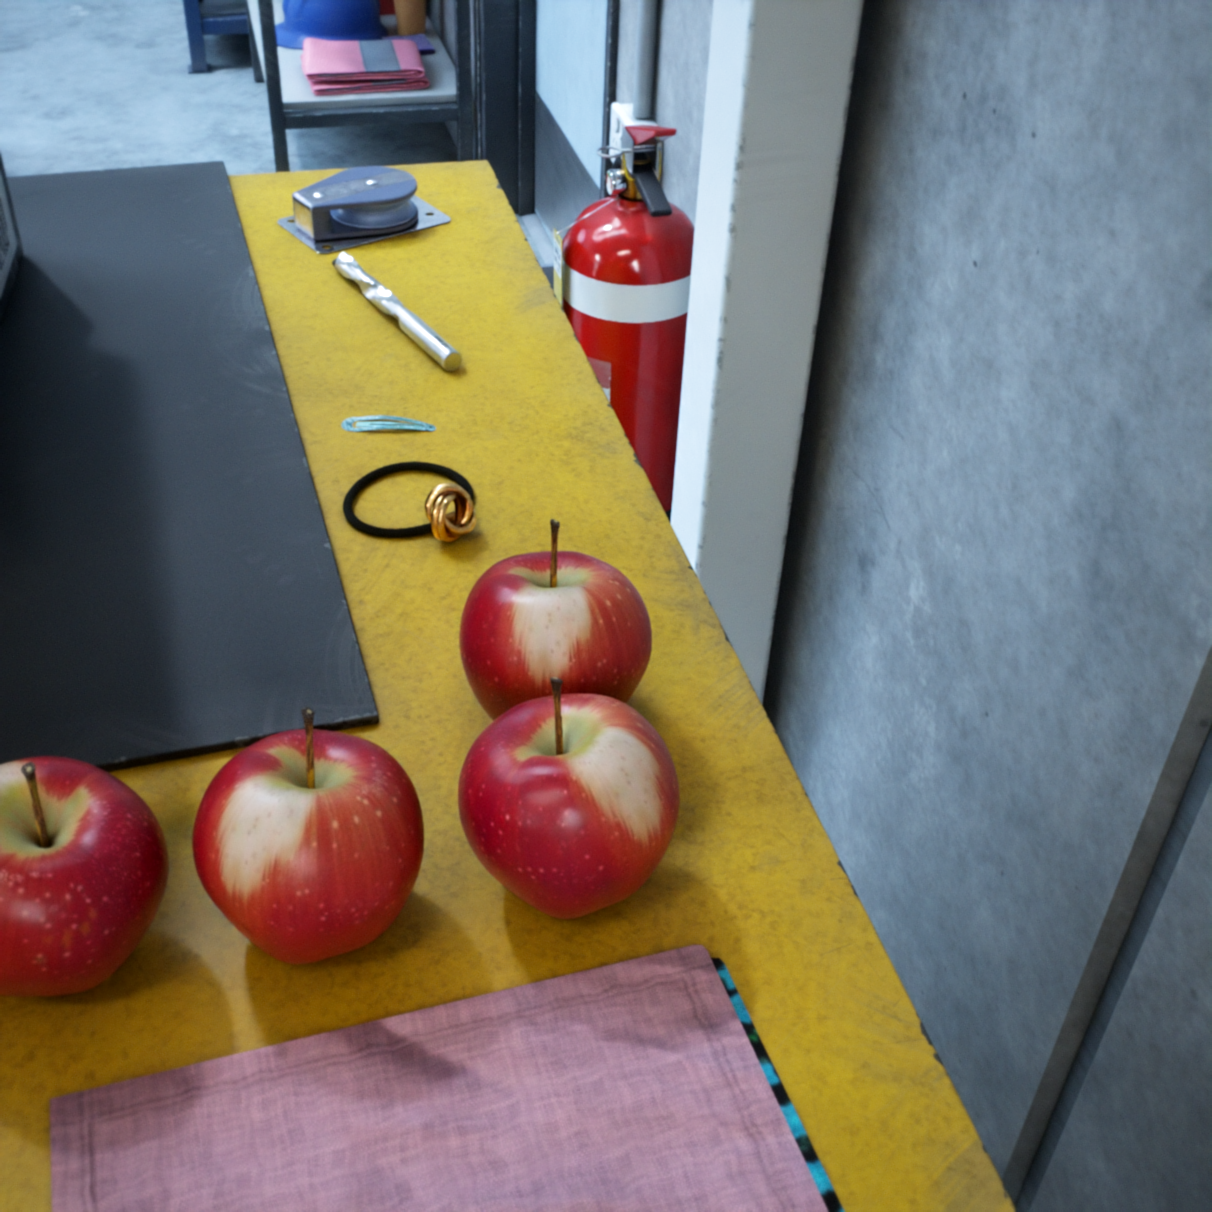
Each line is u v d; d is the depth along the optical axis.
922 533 1.246
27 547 0.655
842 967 0.494
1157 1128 1.004
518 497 0.710
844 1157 0.438
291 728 0.568
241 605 0.628
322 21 3.251
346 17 3.259
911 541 1.270
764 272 1.308
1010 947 1.185
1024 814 1.133
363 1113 0.441
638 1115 0.444
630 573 0.665
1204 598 0.879
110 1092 0.443
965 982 1.277
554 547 0.542
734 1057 0.461
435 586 0.652
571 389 0.796
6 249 0.843
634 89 1.832
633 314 1.577
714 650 0.624
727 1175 0.429
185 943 0.491
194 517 0.678
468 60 3.014
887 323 1.261
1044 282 1.008
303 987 0.479
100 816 0.448
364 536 0.680
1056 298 0.996
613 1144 0.436
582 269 1.569
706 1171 0.430
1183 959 0.948
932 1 1.112
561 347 0.833
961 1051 1.303
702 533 1.479
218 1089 0.445
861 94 1.254
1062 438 1.011
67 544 0.658
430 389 0.790
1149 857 0.988
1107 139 0.915
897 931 1.412
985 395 1.109
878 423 1.306
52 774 0.454
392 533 0.677
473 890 0.514
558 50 2.729
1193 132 0.834
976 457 1.135
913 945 1.378
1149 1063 1.004
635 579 0.662
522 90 2.956
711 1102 0.448
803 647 1.567
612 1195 0.423
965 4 1.064
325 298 0.870
